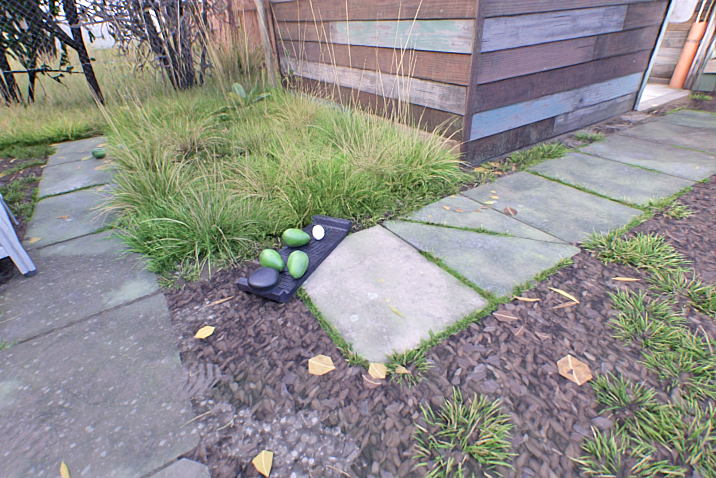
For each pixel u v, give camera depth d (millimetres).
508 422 781
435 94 1929
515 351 937
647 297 1076
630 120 2543
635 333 966
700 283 1115
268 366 938
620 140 2211
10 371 967
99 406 864
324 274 1248
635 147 2100
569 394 828
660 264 1196
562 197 1630
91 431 813
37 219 1722
